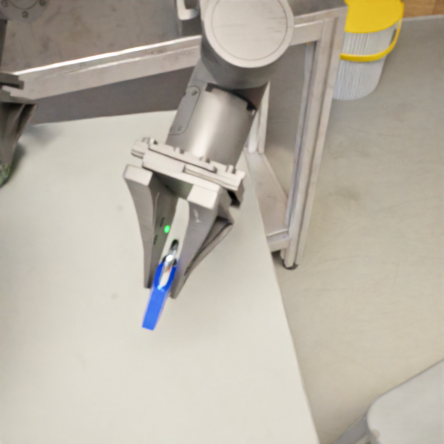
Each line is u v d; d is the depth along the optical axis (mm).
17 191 756
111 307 664
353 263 1596
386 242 1636
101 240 715
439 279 1570
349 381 1408
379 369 1426
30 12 613
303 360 1436
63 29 959
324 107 1163
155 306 495
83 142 806
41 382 613
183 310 663
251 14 408
